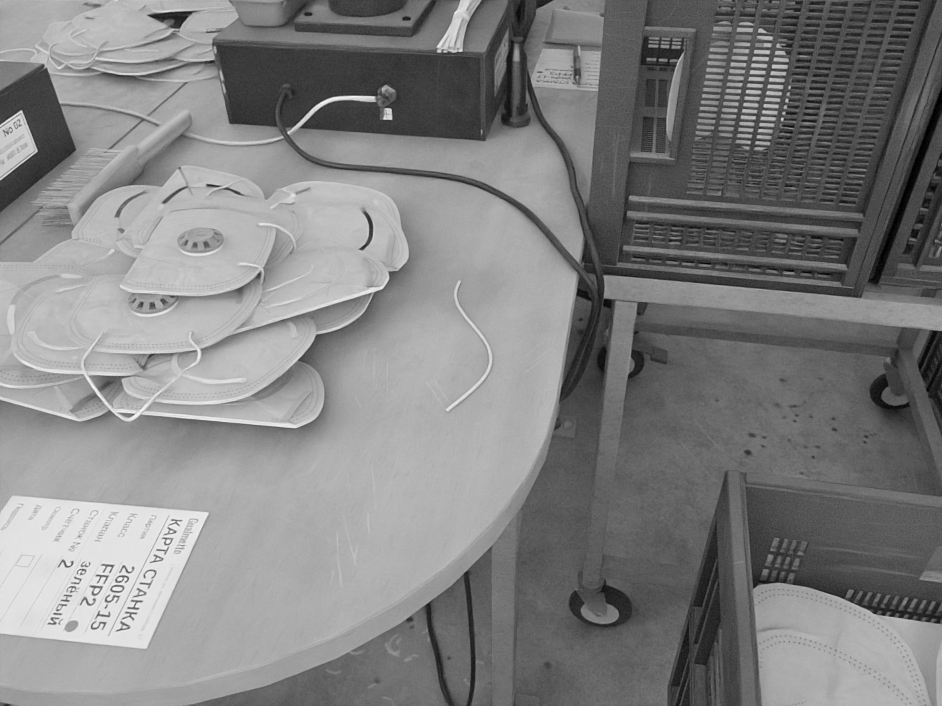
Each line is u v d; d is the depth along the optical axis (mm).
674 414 1695
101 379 671
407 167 970
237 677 492
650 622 1331
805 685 518
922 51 694
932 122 778
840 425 1662
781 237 840
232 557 550
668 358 1831
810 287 860
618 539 1457
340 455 619
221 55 1012
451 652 1297
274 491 593
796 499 539
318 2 1056
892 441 1626
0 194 904
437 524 568
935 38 686
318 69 1000
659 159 801
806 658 530
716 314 1950
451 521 569
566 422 1668
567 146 1004
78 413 638
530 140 1019
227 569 542
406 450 621
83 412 640
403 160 984
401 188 932
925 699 521
